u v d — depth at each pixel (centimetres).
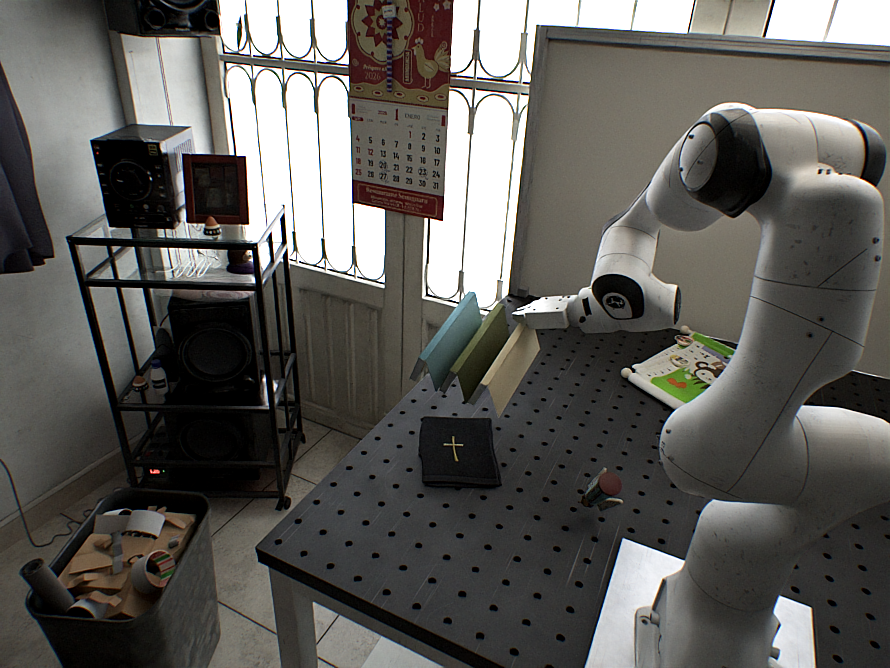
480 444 117.7
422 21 174.1
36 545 200.2
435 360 114.5
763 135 61.6
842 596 92.2
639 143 154.0
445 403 132.3
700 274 160.6
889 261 140.6
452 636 83.2
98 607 134.0
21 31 168.4
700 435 62.9
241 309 192.3
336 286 231.1
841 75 130.6
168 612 137.8
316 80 200.1
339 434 264.0
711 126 63.3
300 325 252.4
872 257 57.1
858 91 130.4
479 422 124.4
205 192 183.4
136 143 166.4
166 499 161.3
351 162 204.3
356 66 189.3
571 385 141.2
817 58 131.2
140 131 179.4
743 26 140.9
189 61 212.2
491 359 124.1
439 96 180.9
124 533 158.8
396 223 207.0
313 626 107.6
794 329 59.3
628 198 160.8
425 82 181.1
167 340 206.0
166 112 209.1
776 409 60.4
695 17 144.5
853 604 91.0
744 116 62.4
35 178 181.5
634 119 152.3
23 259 170.5
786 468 61.6
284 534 97.6
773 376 60.8
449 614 86.2
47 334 196.9
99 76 191.1
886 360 149.3
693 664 71.7
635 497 109.1
